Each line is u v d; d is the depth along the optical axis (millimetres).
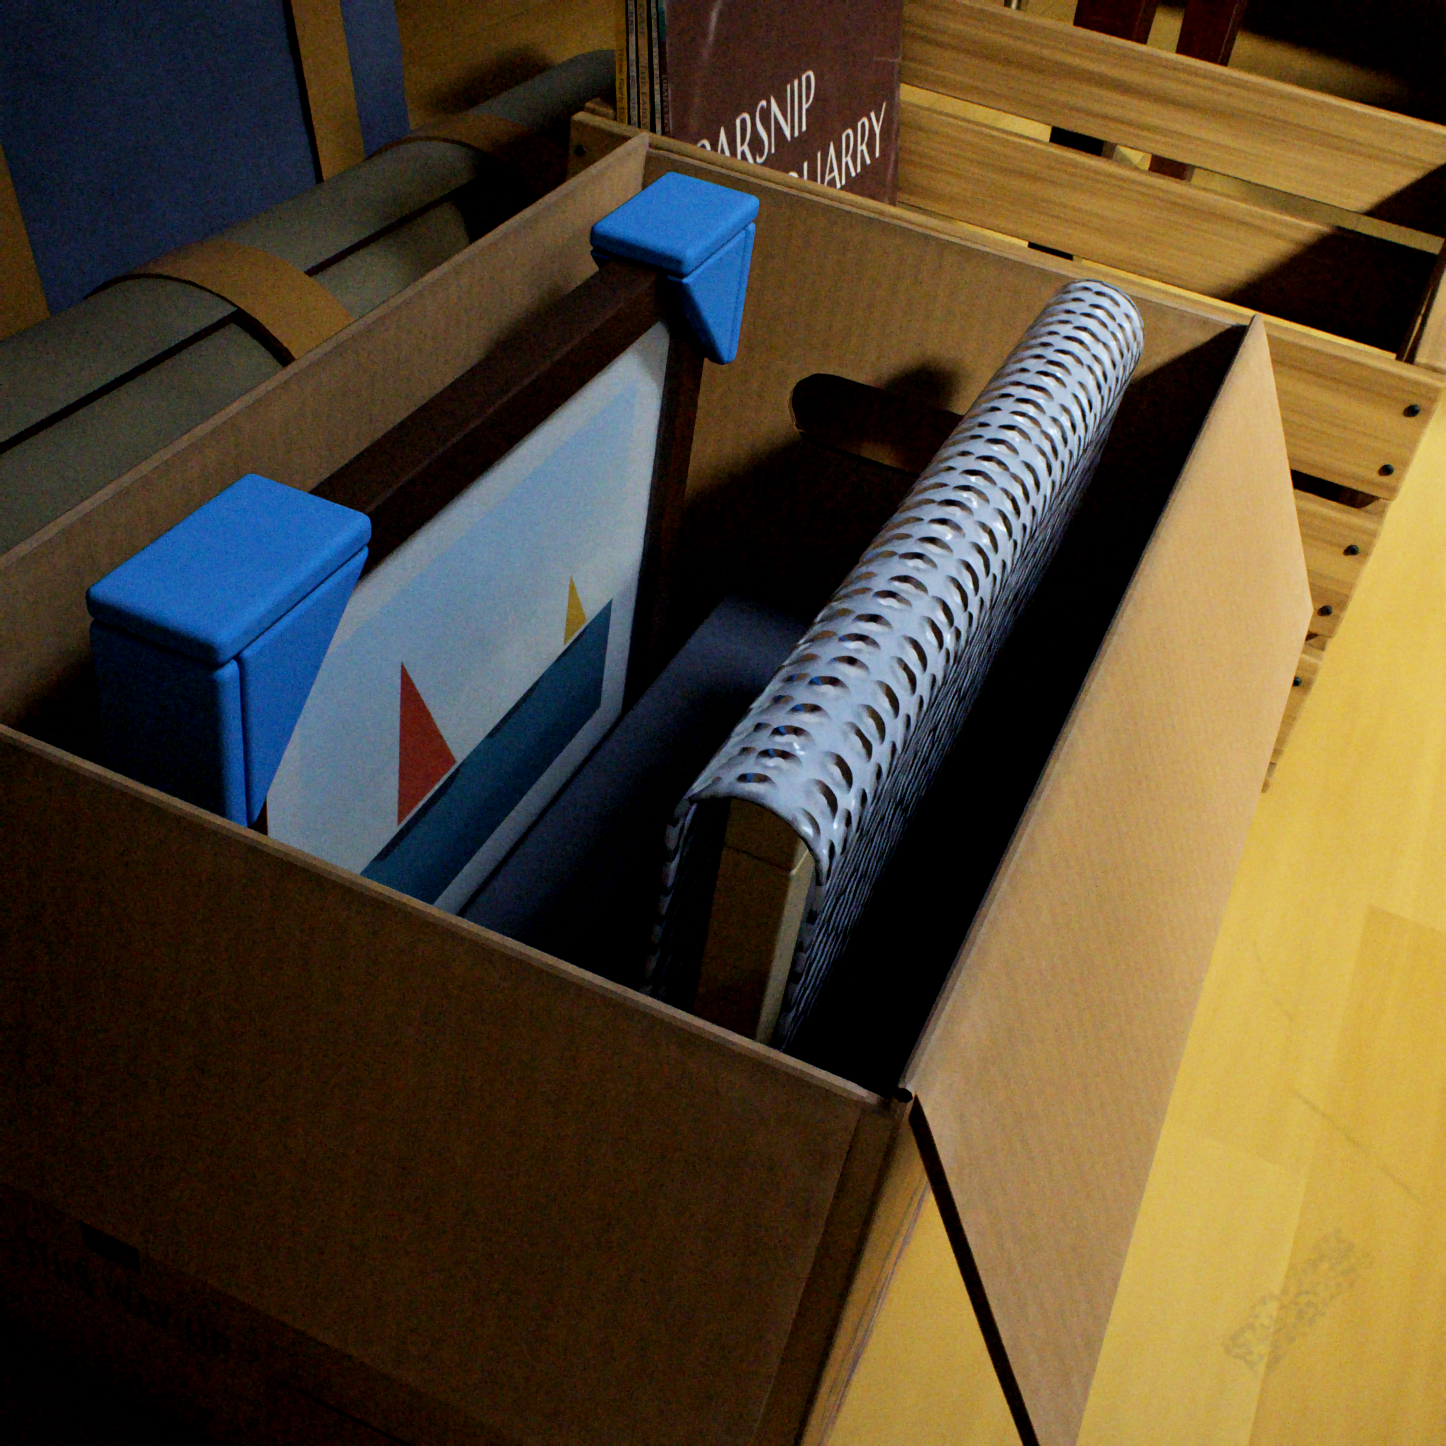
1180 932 492
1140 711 466
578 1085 353
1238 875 807
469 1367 391
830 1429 537
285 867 361
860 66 992
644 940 675
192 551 407
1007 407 524
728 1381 366
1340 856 828
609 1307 371
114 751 418
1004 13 1017
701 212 599
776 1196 345
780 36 883
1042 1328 378
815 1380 387
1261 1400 596
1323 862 822
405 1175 378
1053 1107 392
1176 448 665
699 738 695
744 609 768
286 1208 395
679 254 572
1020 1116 374
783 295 694
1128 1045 444
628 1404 378
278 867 361
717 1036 338
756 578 776
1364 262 1007
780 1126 339
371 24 1128
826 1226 355
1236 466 576
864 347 693
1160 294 730
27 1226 500
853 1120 333
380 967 360
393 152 964
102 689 407
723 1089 340
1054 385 553
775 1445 408
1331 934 784
